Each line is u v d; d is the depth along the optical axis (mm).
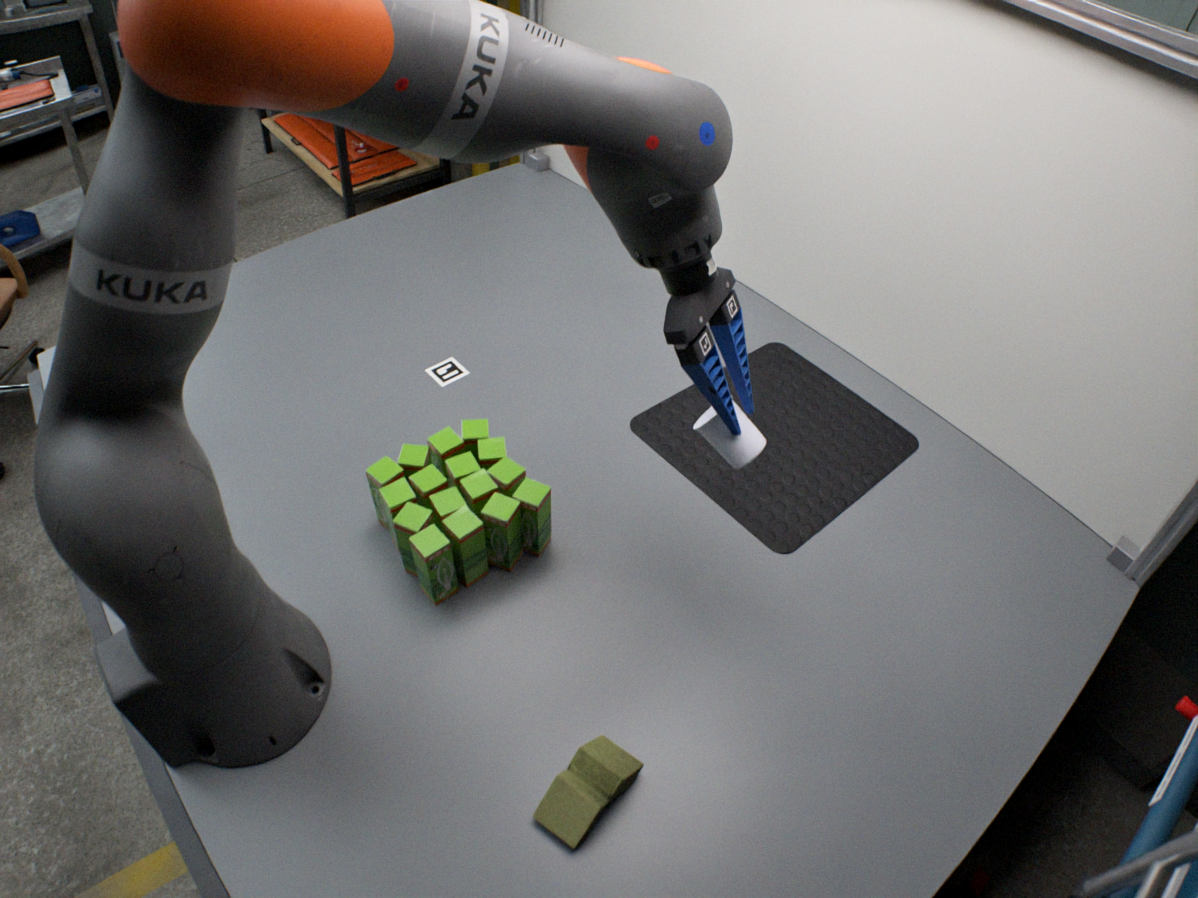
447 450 1013
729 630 968
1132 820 1477
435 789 796
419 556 908
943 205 1095
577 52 553
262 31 385
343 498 1082
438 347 1335
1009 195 995
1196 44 660
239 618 691
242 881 690
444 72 500
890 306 1271
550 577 1011
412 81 489
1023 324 1076
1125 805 1506
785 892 732
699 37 1302
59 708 1525
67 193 3011
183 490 564
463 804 787
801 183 1297
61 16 3387
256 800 760
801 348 1395
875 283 1274
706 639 957
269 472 1107
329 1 408
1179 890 563
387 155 3128
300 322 1371
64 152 3876
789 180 1315
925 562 1060
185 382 1240
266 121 3507
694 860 757
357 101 475
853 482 1161
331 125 3361
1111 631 978
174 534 554
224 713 739
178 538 558
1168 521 953
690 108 595
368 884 710
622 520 1087
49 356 1278
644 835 776
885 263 1237
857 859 758
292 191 3359
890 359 1324
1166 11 889
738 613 987
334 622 937
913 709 894
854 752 852
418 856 740
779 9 1140
